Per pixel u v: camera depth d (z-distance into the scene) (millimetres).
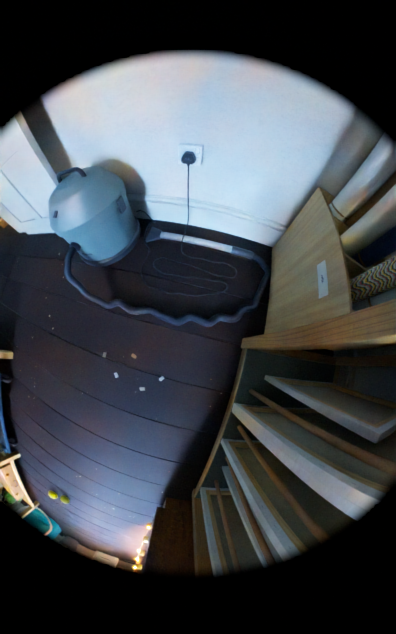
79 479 465
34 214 568
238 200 578
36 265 749
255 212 614
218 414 608
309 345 247
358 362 438
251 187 489
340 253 273
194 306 705
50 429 538
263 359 584
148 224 772
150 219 806
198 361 657
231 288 725
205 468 519
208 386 635
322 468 99
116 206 458
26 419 528
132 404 609
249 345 571
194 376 643
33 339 648
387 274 154
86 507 379
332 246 304
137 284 722
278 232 662
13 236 834
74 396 600
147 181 558
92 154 378
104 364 642
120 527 342
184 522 305
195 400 621
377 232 176
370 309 122
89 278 727
